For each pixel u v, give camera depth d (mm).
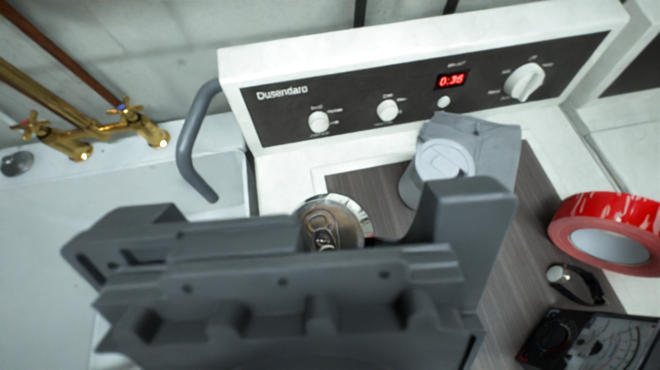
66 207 664
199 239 59
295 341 52
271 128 455
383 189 463
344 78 402
